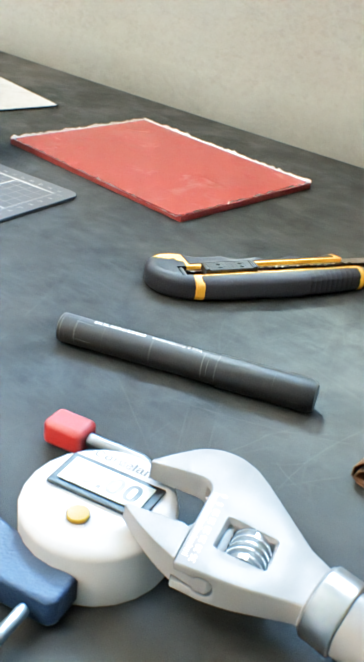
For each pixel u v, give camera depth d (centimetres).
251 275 48.3
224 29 86.1
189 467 28.8
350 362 43.3
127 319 45.3
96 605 27.2
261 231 59.2
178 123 84.3
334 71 78.6
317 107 81.1
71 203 60.6
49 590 25.9
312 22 78.7
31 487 28.6
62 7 102.1
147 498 28.3
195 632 26.7
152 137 76.8
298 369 42.2
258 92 85.5
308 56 80.1
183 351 39.7
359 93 77.5
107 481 28.9
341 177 72.9
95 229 56.5
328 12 77.3
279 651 26.3
